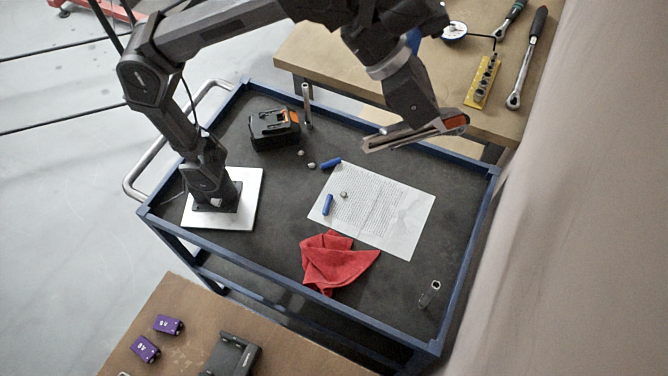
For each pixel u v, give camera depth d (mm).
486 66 1063
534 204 597
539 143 738
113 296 1691
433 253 874
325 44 1114
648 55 395
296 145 1013
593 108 501
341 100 2191
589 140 467
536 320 406
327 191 949
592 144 451
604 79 504
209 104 2184
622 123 390
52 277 1733
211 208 914
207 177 782
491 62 1030
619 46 499
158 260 1765
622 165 352
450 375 698
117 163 2007
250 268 844
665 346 213
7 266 1758
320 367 722
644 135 334
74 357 1579
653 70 369
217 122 1038
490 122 981
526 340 411
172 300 781
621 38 504
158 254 1778
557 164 560
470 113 995
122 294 1695
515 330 456
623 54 471
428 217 915
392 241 887
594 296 308
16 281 1726
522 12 1170
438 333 787
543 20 1113
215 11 493
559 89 756
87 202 1904
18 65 2333
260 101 1082
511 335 463
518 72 1042
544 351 358
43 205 1899
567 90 686
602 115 457
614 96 443
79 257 1775
